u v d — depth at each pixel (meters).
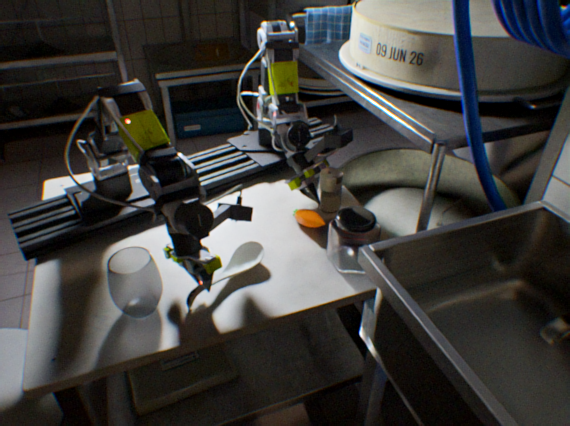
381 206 1.814
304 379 1.149
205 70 2.512
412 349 0.611
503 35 1.017
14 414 1.344
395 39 1.096
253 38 3.215
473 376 0.490
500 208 0.962
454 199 1.856
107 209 1.086
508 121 1.021
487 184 0.937
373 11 1.230
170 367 1.128
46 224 1.057
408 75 1.113
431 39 1.041
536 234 0.777
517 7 0.715
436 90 1.078
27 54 2.487
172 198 0.761
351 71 1.233
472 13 1.208
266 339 1.254
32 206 1.110
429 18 1.159
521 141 1.823
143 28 2.922
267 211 1.161
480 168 0.920
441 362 0.525
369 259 0.649
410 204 1.826
